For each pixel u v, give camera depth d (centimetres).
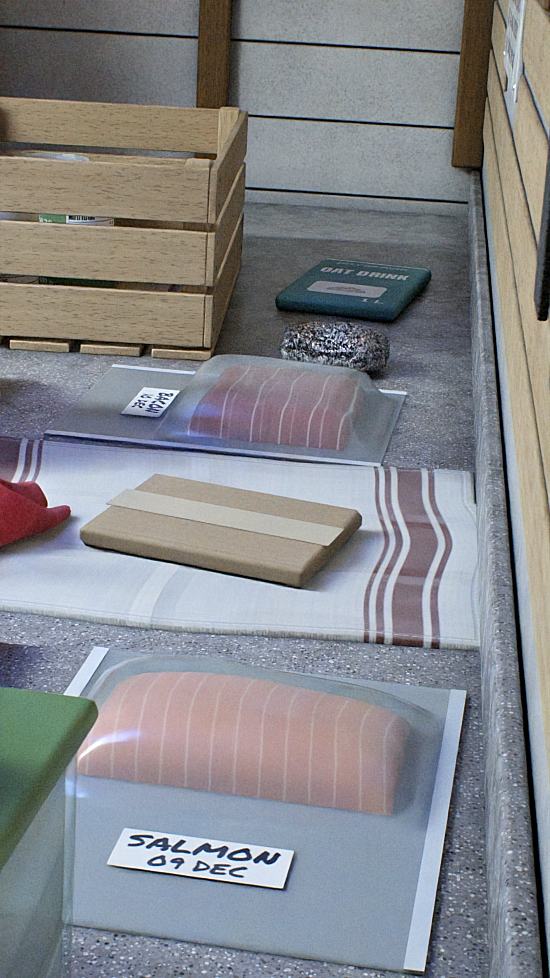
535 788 67.9
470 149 215.7
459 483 119.7
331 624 95.8
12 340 148.4
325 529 105.8
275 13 214.6
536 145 95.7
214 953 66.5
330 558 105.6
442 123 217.0
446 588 101.8
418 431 131.9
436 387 143.8
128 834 73.8
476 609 99.0
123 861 71.8
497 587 87.4
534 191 94.1
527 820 65.6
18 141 181.5
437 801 78.0
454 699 87.9
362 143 218.8
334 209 220.4
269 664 91.3
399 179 219.9
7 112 180.6
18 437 125.7
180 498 109.7
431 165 218.9
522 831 64.7
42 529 106.2
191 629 94.6
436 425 133.6
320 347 143.9
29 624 94.7
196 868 71.5
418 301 173.5
